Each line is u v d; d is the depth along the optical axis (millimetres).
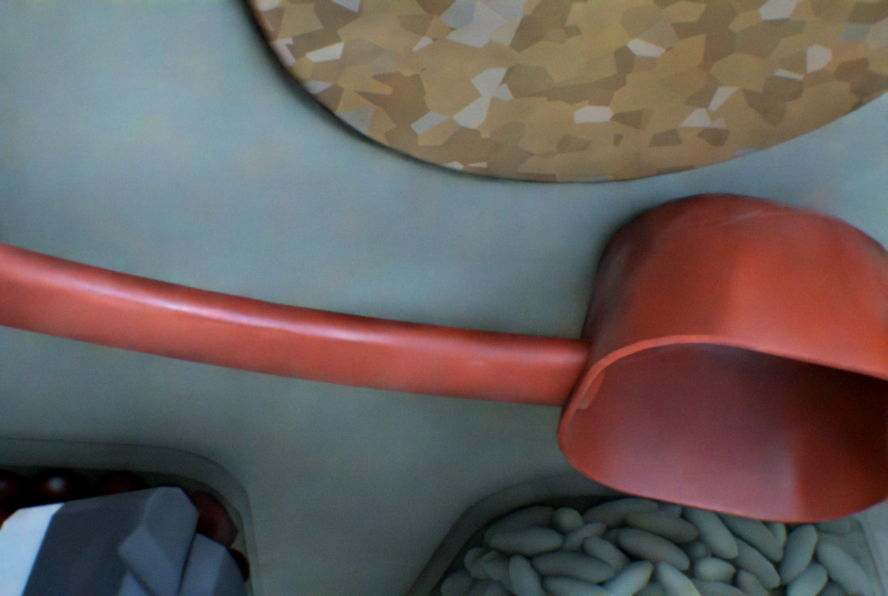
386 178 235
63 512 143
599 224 251
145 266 244
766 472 258
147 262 243
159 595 141
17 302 223
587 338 237
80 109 214
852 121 238
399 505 317
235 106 218
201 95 215
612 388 256
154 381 270
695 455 257
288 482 304
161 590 141
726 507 254
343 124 224
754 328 222
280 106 219
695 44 209
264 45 209
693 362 264
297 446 293
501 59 206
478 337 230
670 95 216
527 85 211
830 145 242
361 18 197
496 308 266
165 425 281
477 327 270
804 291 229
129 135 220
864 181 251
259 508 310
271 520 315
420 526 326
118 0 199
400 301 260
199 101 216
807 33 210
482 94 211
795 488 256
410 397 285
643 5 202
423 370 230
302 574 336
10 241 235
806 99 221
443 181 237
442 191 239
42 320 225
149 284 223
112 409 275
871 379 254
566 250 255
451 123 215
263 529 318
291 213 238
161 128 219
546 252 255
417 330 228
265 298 255
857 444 254
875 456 250
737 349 265
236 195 233
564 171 227
